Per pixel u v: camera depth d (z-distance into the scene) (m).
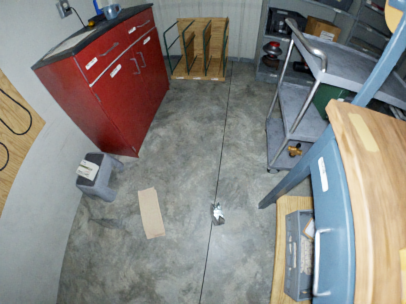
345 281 0.171
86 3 0.715
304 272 0.594
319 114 0.830
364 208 0.182
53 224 0.745
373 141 0.246
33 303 0.353
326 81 0.452
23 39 0.394
